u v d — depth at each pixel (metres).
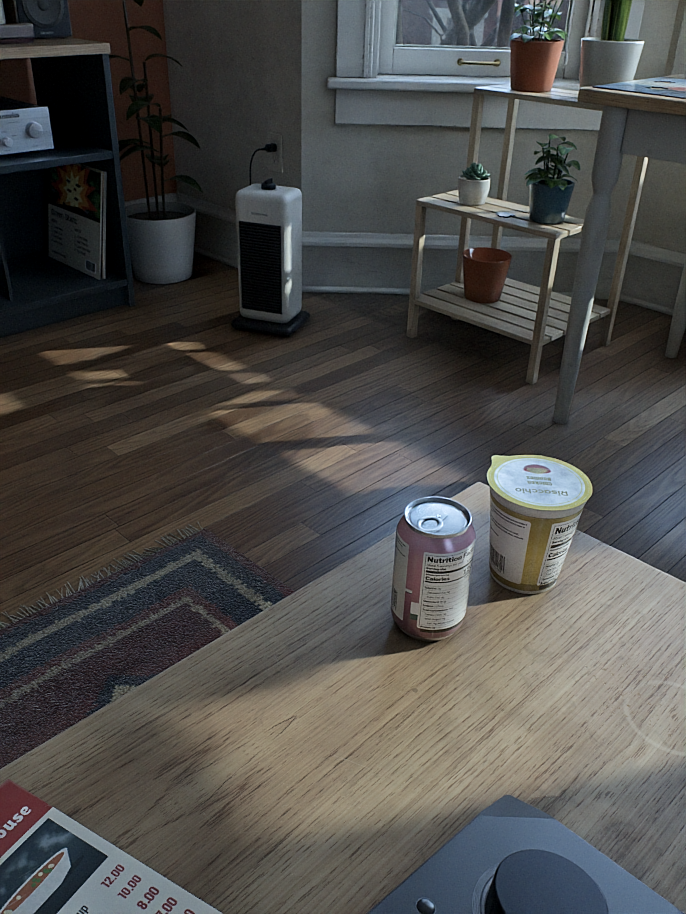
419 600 0.683
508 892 0.464
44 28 2.240
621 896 0.496
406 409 2.040
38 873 0.523
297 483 1.738
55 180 2.586
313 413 2.010
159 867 0.530
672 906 0.494
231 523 1.609
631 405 2.088
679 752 0.618
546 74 2.143
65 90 2.415
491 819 0.535
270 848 0.543
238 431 1.924
